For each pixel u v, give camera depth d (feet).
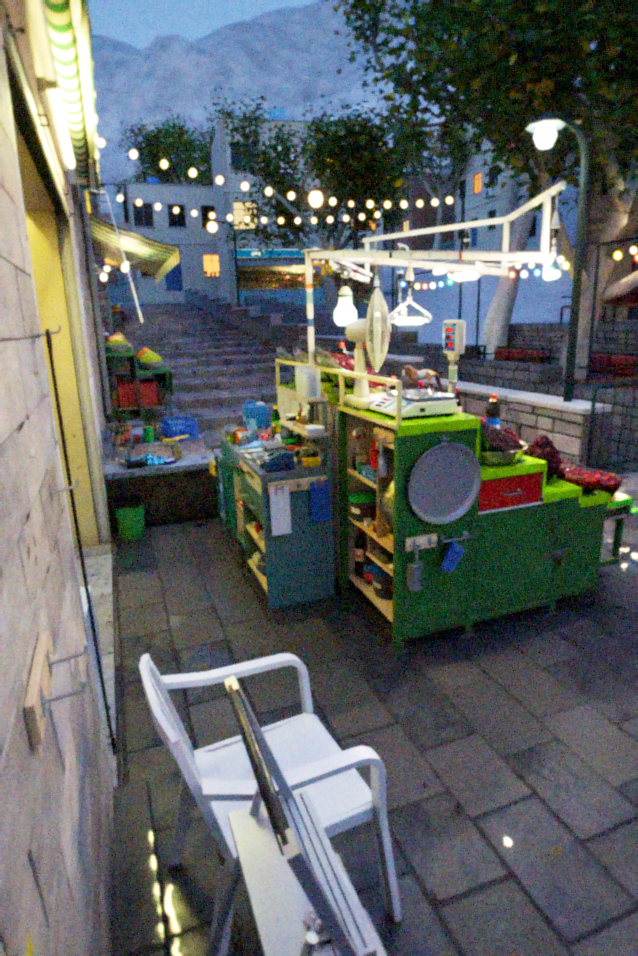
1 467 2.789
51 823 2.819
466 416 9.258
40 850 2.497
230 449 13.224
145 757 7.521
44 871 2.512
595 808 6.476
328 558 11.571
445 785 6.929
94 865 4.018
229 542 14.982
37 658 2.939
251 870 3.536
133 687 9.027
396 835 6.250
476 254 10.061
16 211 4.340
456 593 9.842
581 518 10.460
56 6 6.450
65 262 13.254
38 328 4.985
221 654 9.891
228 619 11.064
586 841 6.070
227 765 5.569
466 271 12.203
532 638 10.053
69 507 14.513
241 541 13.749
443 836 6.213
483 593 10.053
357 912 3.251
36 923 2.247
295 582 11.441
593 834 6.140
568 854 5.922
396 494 8.941
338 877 3.473
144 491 16.006
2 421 2.959
